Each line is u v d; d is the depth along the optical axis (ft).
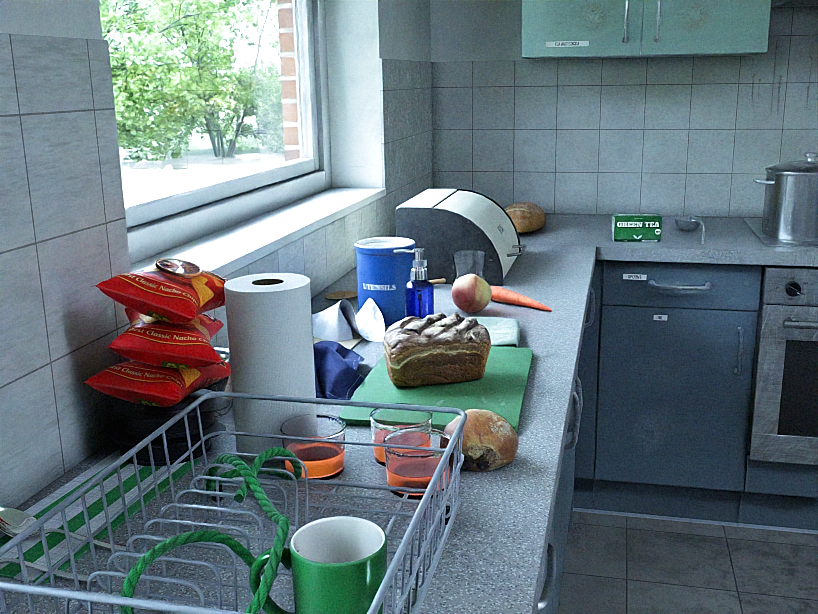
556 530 6.227
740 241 8.552
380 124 8.342
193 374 3.800
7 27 3.266
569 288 6.770
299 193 7.734
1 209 3.239
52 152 3.514
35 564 2.930
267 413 3.713
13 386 3.346
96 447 3.905
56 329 3.589
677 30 8.657
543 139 10.251
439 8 10.177
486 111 10.320
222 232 6.118
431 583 2.849
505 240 7.376
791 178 8.181
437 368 4.522
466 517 3.273
